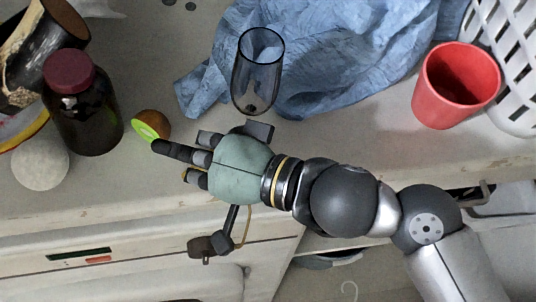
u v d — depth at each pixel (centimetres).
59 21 67.7
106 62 82.8
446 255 51.9
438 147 80.8
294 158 58.7
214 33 86.9
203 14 88.4
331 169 56.3
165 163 76.1
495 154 81.0
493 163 80.9
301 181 57.2
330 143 79.6
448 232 52.5
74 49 64.4
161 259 91.4
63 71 62.9
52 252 77.7
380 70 82.3
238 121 80.0
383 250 167.1
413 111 82.4
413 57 80.3
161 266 95.1
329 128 80.7
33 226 72.0
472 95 80.7
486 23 79.4
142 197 73.6
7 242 75.1
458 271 51.8
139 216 75.0
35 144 68.4
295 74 77.5
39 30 67.4
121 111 79.2
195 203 74.8
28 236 75.7
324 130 80.5
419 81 76.8
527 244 138.0
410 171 79.0
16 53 68.7
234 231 82.9
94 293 94.2
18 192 72.6
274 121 80.5
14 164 68.1
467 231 53.3
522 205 128.1
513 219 126.6
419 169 79.1
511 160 81.3
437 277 52.4
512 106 77.4
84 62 63.7
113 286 95.0
